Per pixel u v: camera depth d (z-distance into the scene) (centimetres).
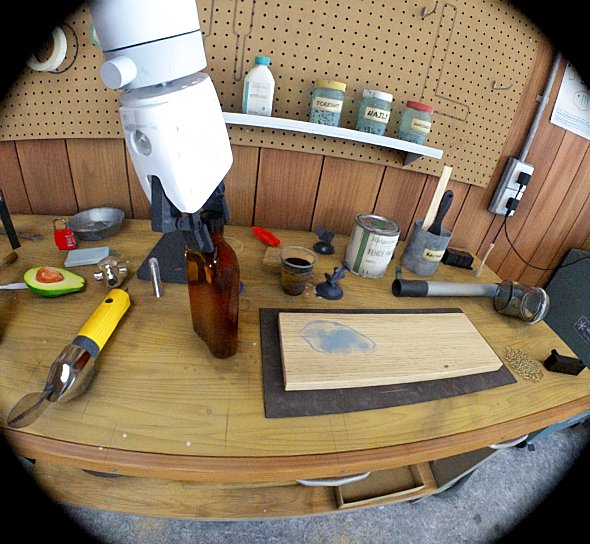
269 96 51.4
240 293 51.7
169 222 23.1
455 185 76.8
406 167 69.7
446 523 84.0
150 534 70.3
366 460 29.5
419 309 56.0
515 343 50.9
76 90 49.4
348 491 76.3
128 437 27.0
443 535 80.0
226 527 78.0
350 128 62.9
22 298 40.1
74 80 48.0
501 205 77.7
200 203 23.9
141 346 38.3
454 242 88.8
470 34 50.9
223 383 35.9
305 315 46.9
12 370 29.1
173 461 26.1
